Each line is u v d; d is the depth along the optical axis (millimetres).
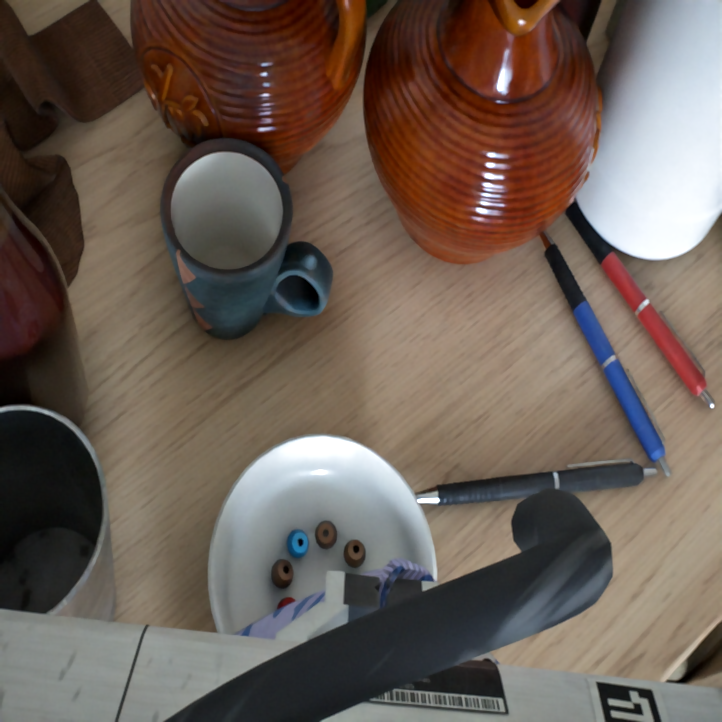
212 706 89
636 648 485
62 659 196
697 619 494
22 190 519
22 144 552
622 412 534
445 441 516
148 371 513
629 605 493
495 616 84
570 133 479
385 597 252
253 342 526
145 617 464
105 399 504
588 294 561
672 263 576
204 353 520
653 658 484
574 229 577
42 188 528
